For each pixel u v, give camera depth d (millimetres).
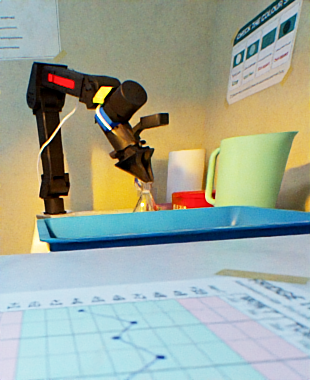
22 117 1165
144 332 146
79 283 222
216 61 1087
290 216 530
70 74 768
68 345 139
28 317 170
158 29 1066
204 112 1198
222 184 706
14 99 1136
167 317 160
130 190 1322
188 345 133
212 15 1058
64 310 176
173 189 1187
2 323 165
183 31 1074
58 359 128
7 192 1292
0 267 278
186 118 1204
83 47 1076
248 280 206
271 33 831
